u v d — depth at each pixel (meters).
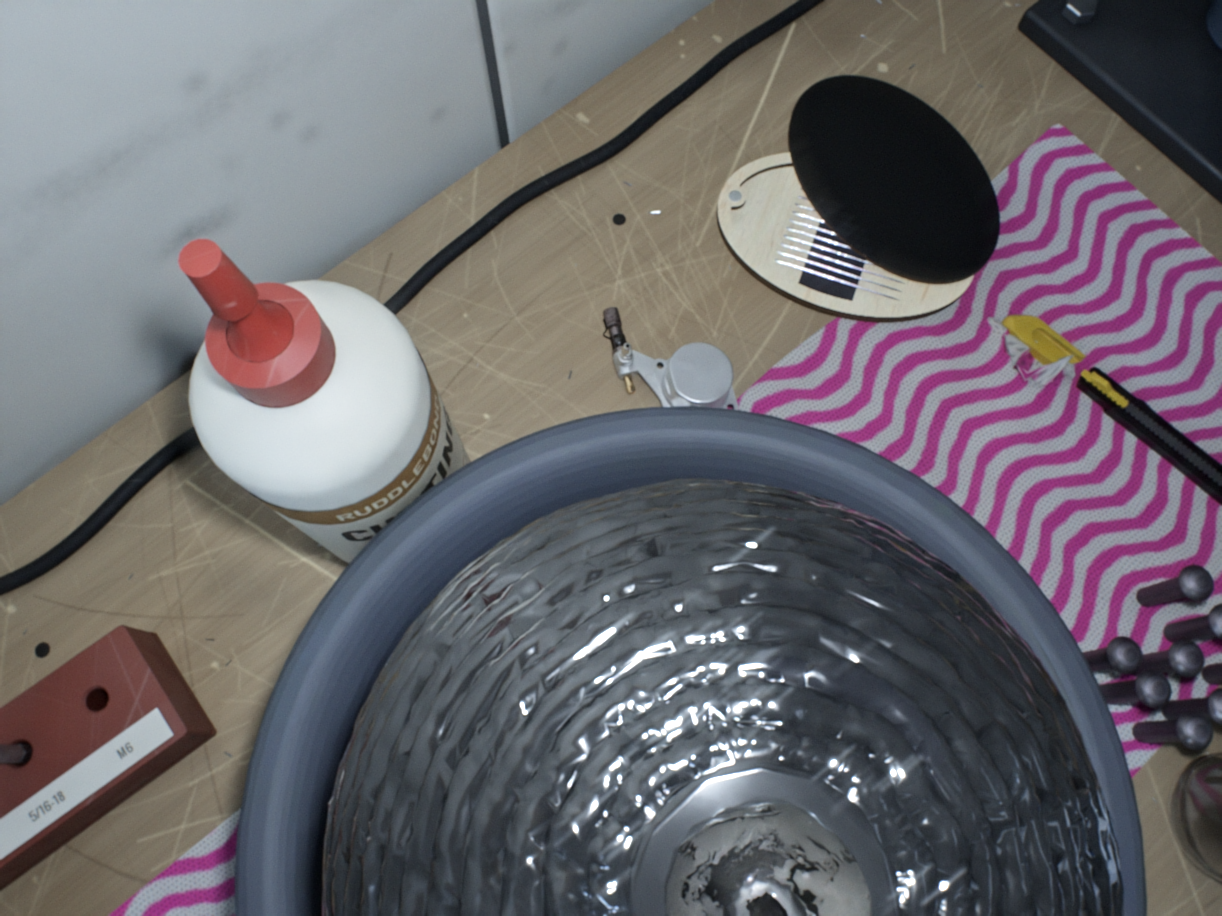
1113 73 0.444
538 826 0.153
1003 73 0.461
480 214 0.436
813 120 0.440
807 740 0.152
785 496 0.209
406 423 0.264
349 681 0.283
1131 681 0.349
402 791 0.172
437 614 0.205
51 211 0.313
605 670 0.163
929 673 0.168
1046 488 0.398
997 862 0.152
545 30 0.418
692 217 0.436
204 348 0.263
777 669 0.159
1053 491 0.398
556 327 0.420
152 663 0.353
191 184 0.347
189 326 0.409
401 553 0.288
